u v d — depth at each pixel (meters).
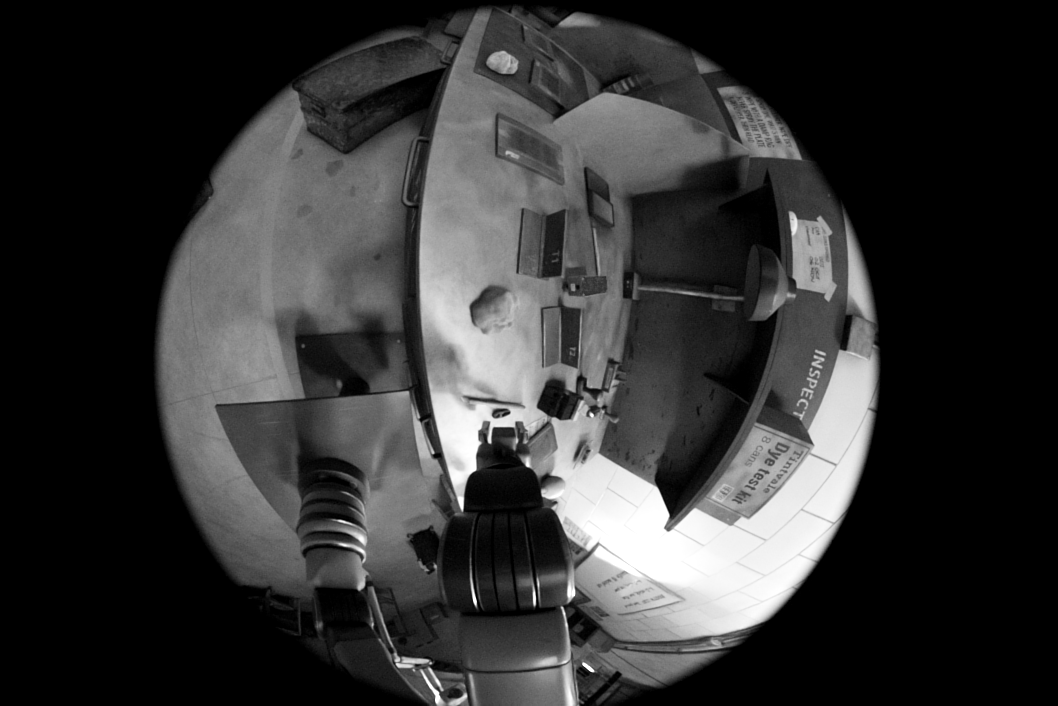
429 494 1.326
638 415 0.632
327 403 0.289
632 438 0.659
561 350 0.383
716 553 0.285
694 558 0.360
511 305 0.247
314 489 0.217
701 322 0.406
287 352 0.553
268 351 0.474
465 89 0.104
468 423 0.307
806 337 0.138
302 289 0.542
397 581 1.277
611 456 0.750
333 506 0.213
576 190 0.306
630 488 0.693
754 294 0.165
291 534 0.500
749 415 0.224
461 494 0.342
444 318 0.238
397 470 0.427
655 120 0.127
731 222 0.241
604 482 0.819
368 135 0.385
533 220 0.263
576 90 0.184
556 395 0.387
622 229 0.454
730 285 0.308
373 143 0.441
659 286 0.494
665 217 0.400
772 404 0.235
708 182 0.226
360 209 0.591
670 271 0.450
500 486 0.107
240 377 0.359
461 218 0.206
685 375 0.473
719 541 0.297
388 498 0.421
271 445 0.195
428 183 0.162
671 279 0.455
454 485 0.324
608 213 0.368
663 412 0.548
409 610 1.595
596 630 0.736
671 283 0.458
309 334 0.622
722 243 0.289
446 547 0.054
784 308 0.139
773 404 0.233
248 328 0.369
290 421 0.231
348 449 0.332
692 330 0.436
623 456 0.698
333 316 0.688
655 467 0.574
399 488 0.440
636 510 0.661
